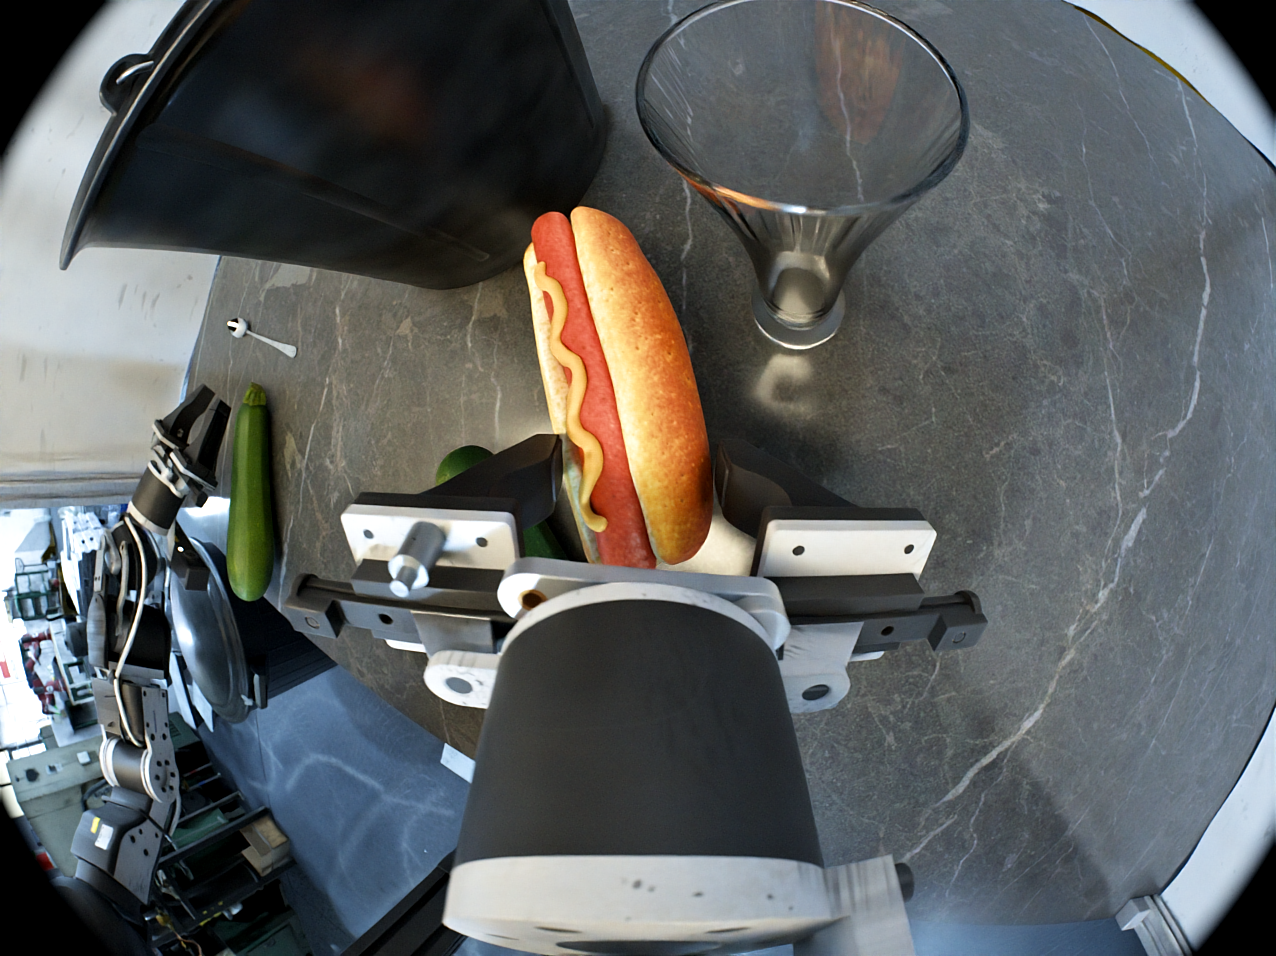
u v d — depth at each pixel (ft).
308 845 5.345
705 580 0.301
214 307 1.407
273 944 4.894
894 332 0.813
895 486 0.820
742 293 0.885
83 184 0.321
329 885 5.334
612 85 0.945
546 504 0.530
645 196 0.930
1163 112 0.519
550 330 0.575
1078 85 0.619
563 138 0.757
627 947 0.184
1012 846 0.719
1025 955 2.542
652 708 0.197
